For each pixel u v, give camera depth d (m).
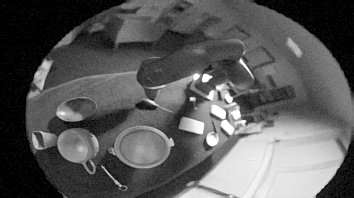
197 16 1.076
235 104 0.674
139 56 1.038
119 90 0.299
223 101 0.740
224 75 0.431
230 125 0.707
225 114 0.699
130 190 0.194
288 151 0.909
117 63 0.819
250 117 3.051
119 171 0.215
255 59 2.200
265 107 3.147
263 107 3.209
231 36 2.984
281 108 2.660
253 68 2.555
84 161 0.106
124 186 0.193
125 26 0.324
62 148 0.080
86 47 0.431
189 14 1.016
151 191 0.664
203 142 0.488
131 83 0.334
